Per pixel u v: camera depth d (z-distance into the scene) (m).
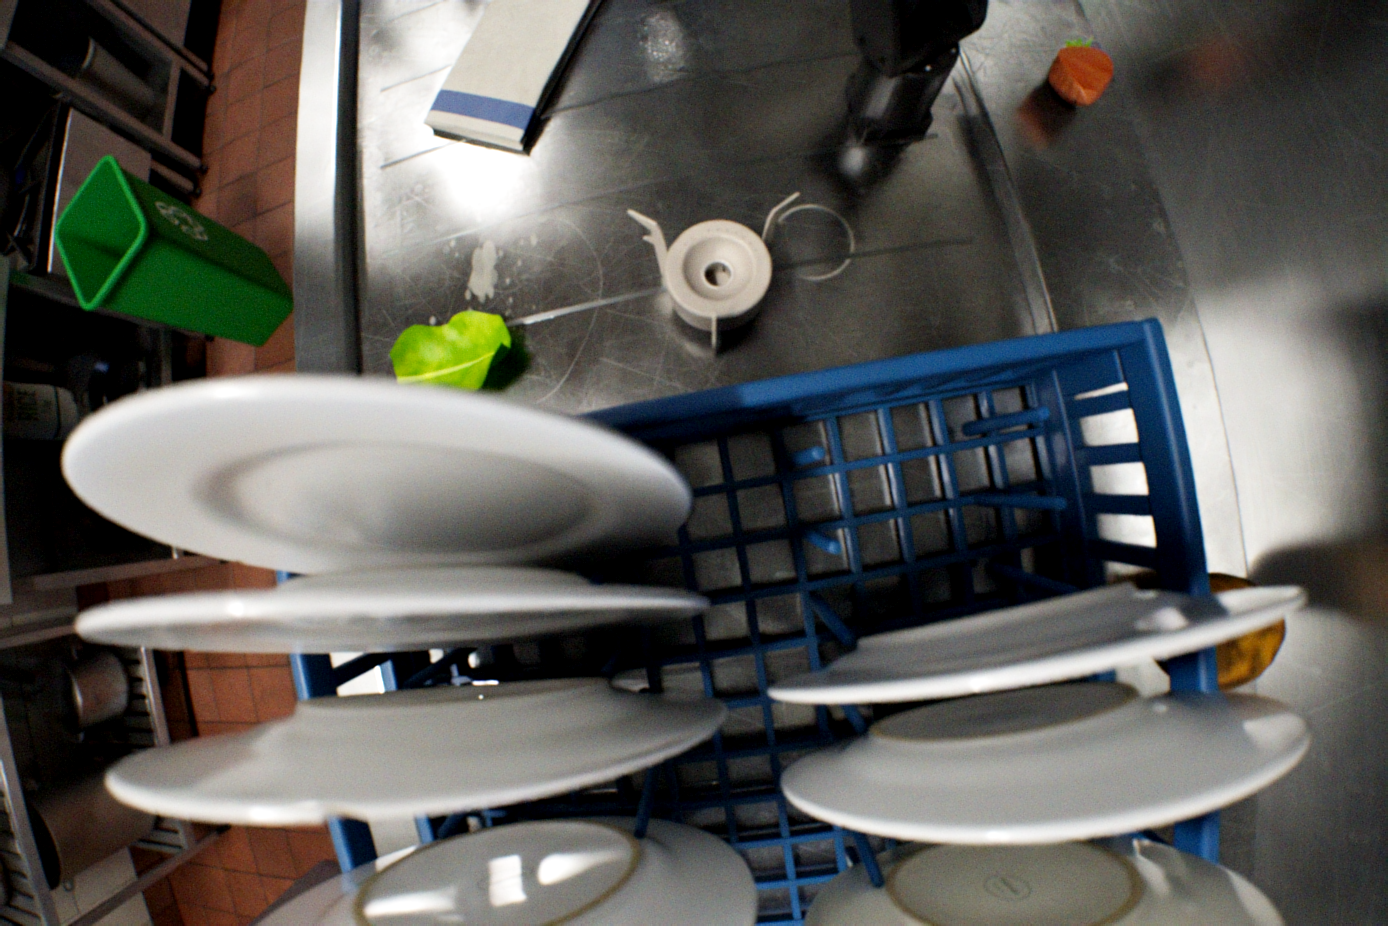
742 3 0.316
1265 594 0.099
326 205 0.328
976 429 0.257
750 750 0.279
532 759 0.106
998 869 0.190
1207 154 0.219
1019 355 0.190
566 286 0.319
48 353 1.300
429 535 0.220
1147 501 0.199
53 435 1.170
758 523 0.297
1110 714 0.129
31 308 1.047
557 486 0.178
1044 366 0.226
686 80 0.317
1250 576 0.238
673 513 0.200
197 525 0.153
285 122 1.396
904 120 0.278
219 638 0.150
